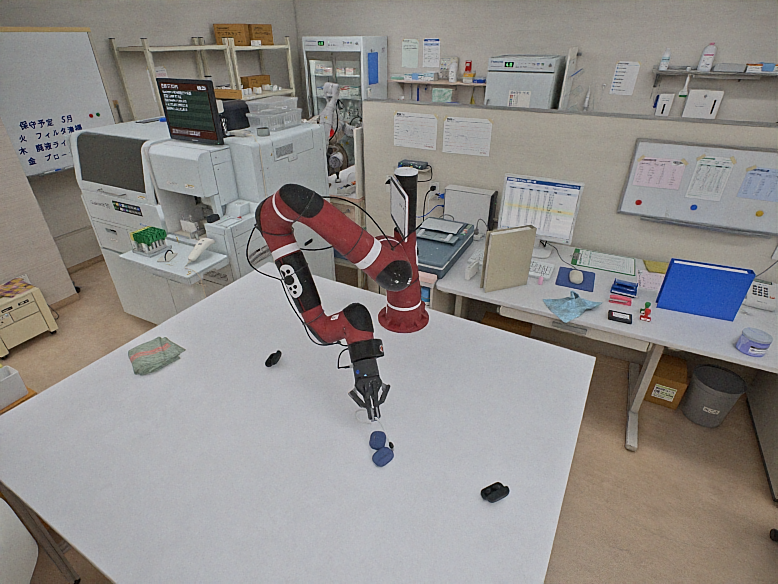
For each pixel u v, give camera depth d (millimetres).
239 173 2362
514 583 916
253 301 1891
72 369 2741
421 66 5112
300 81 5912
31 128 3145
